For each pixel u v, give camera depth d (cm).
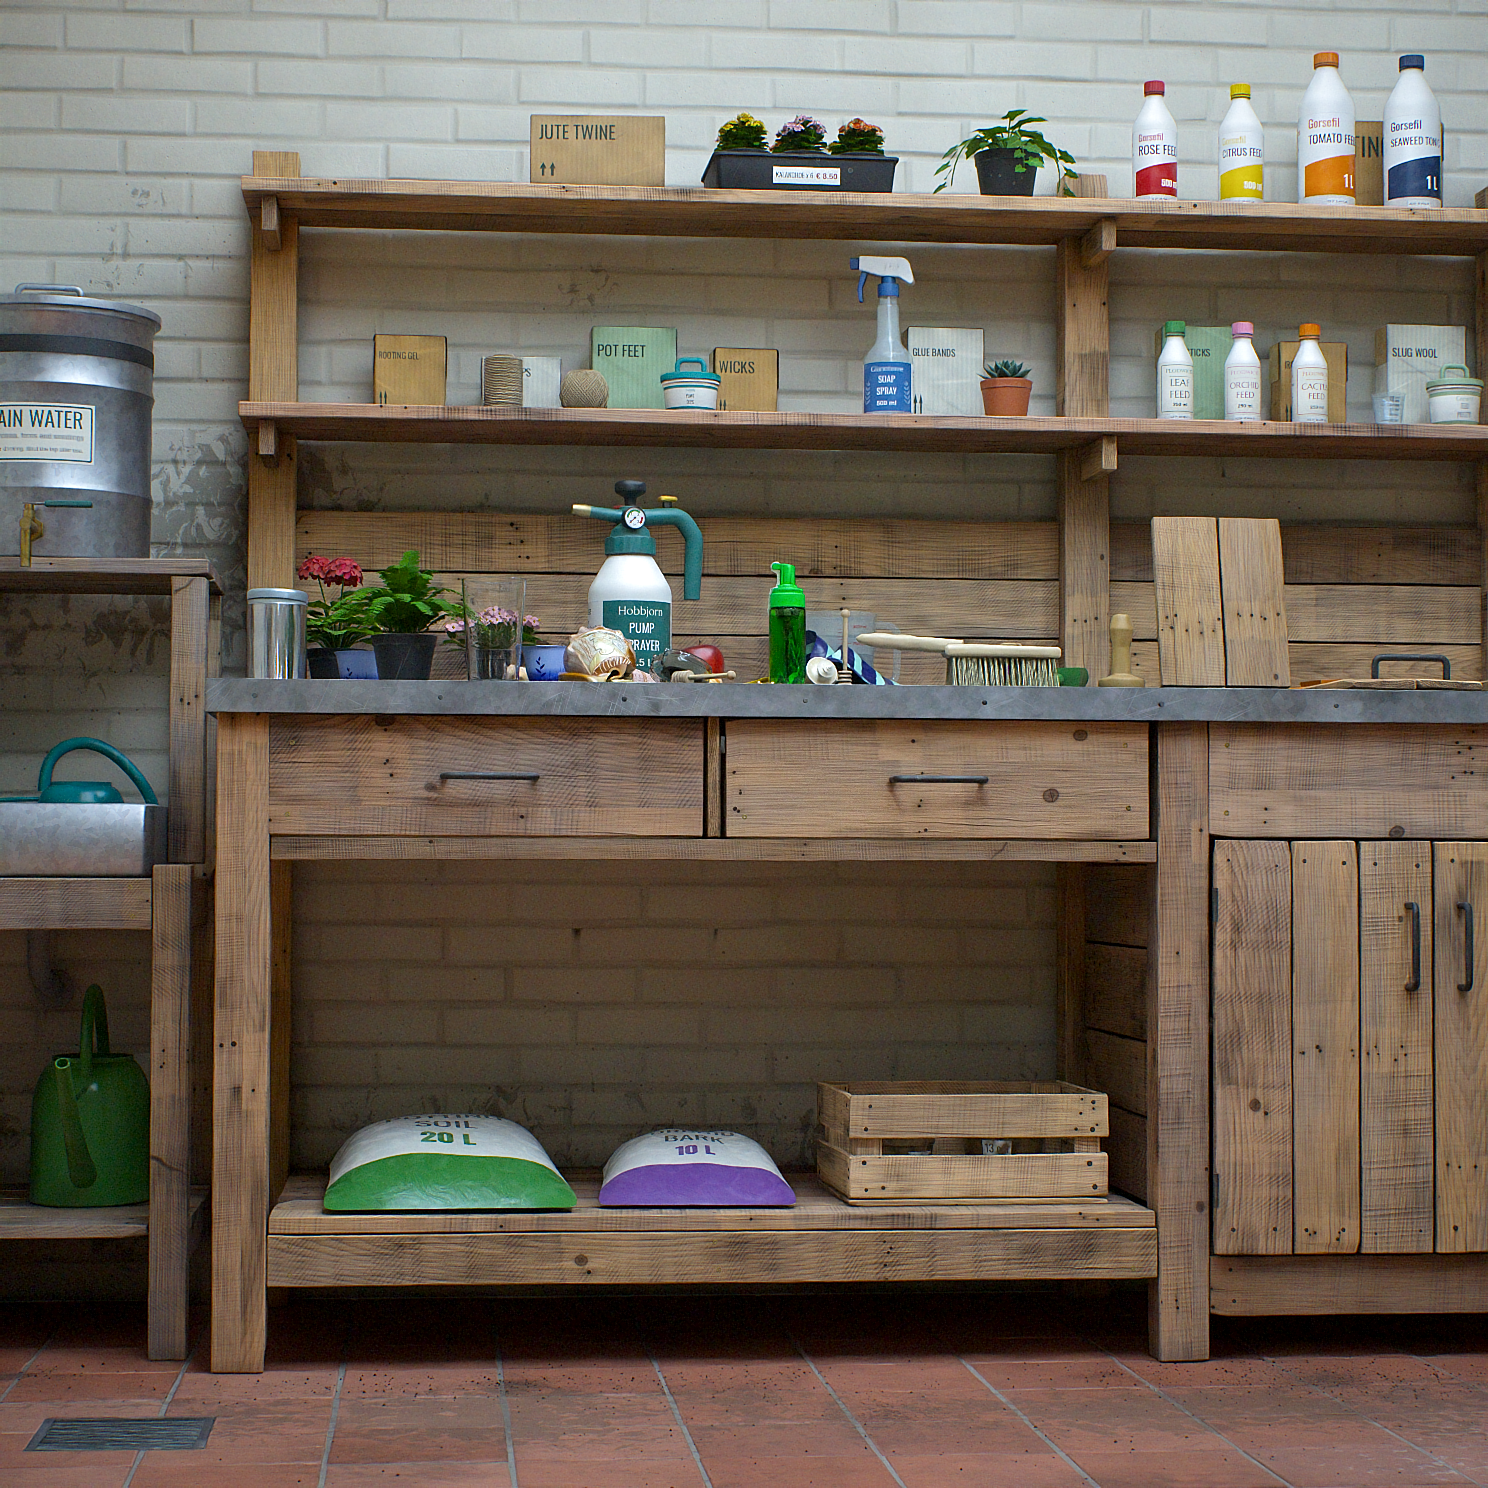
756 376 459.2
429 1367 395.0
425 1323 433.4
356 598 402.6
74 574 425.6
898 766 400.6
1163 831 403.8
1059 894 467.2
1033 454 473.5
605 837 405.8
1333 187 457.5
